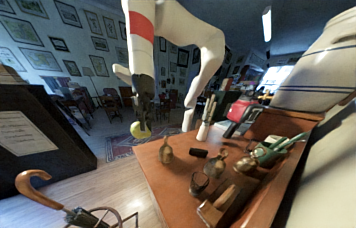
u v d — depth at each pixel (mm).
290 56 6683
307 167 263
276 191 194
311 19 3458
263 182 262
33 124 801
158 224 861
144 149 412
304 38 4685
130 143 1999
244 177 305
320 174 194
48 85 3581
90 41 3577
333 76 301
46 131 870
